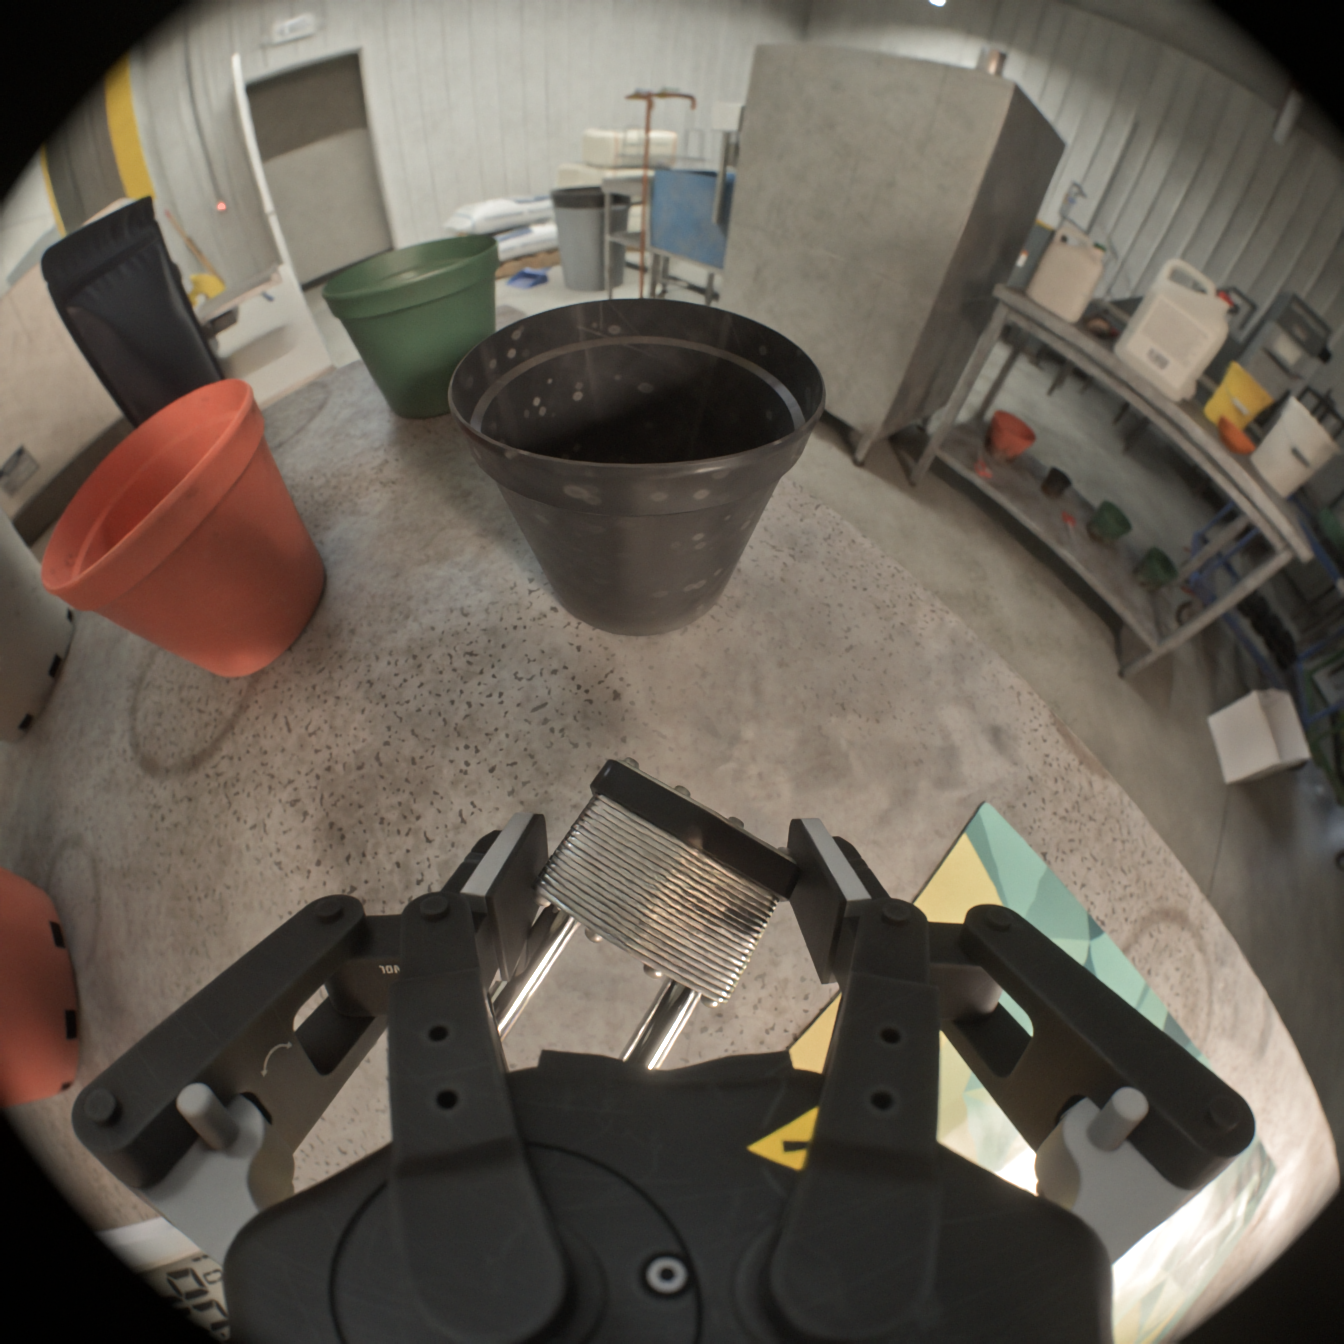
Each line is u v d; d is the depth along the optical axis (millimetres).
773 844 150
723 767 162
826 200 1051
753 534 220
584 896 86
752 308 1562
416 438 241
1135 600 1259
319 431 244
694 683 177
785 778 162
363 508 209
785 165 1038
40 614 112
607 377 168
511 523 210
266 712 149
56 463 203
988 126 582
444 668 169
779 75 783
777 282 1403
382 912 122
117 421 259
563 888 87
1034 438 1439
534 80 1965
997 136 591
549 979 121
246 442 107
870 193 944
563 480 96
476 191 2585
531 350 142
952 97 574
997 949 56
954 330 1291
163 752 130
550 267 2653
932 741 174
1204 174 1110
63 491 229
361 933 56
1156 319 689
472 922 62
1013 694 190
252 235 1625
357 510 208
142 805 116
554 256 2769
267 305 533
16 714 94
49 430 175
